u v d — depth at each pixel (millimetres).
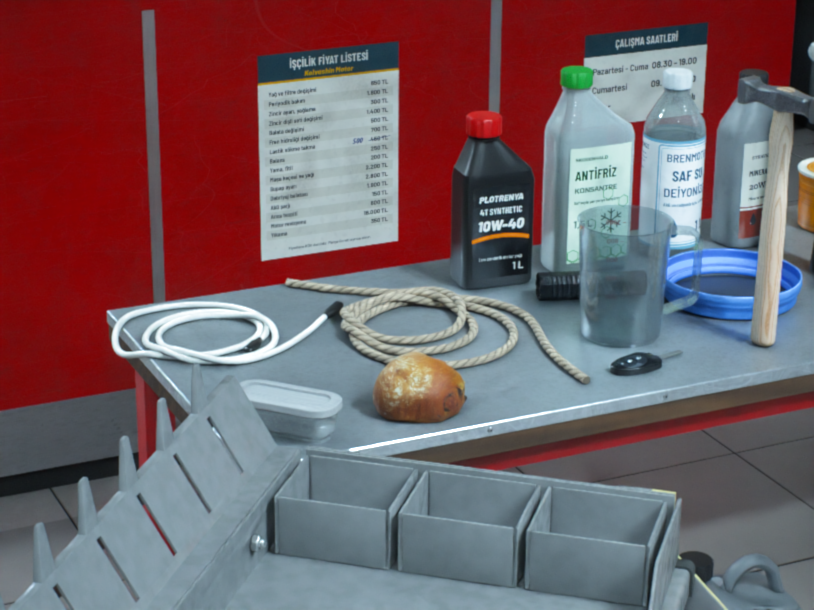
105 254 3974
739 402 2412
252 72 3977
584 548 1744
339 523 1802
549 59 4249
